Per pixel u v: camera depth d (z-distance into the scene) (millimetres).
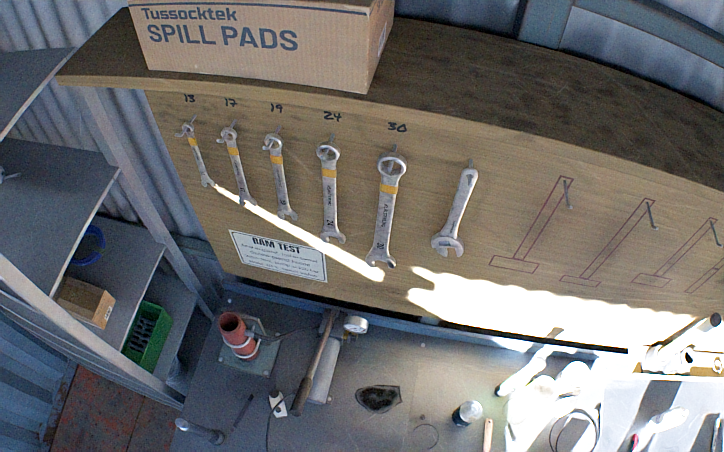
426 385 1255
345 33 365
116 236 1190
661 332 990
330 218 824
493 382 1253
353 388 1251
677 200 598
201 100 691
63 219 815
